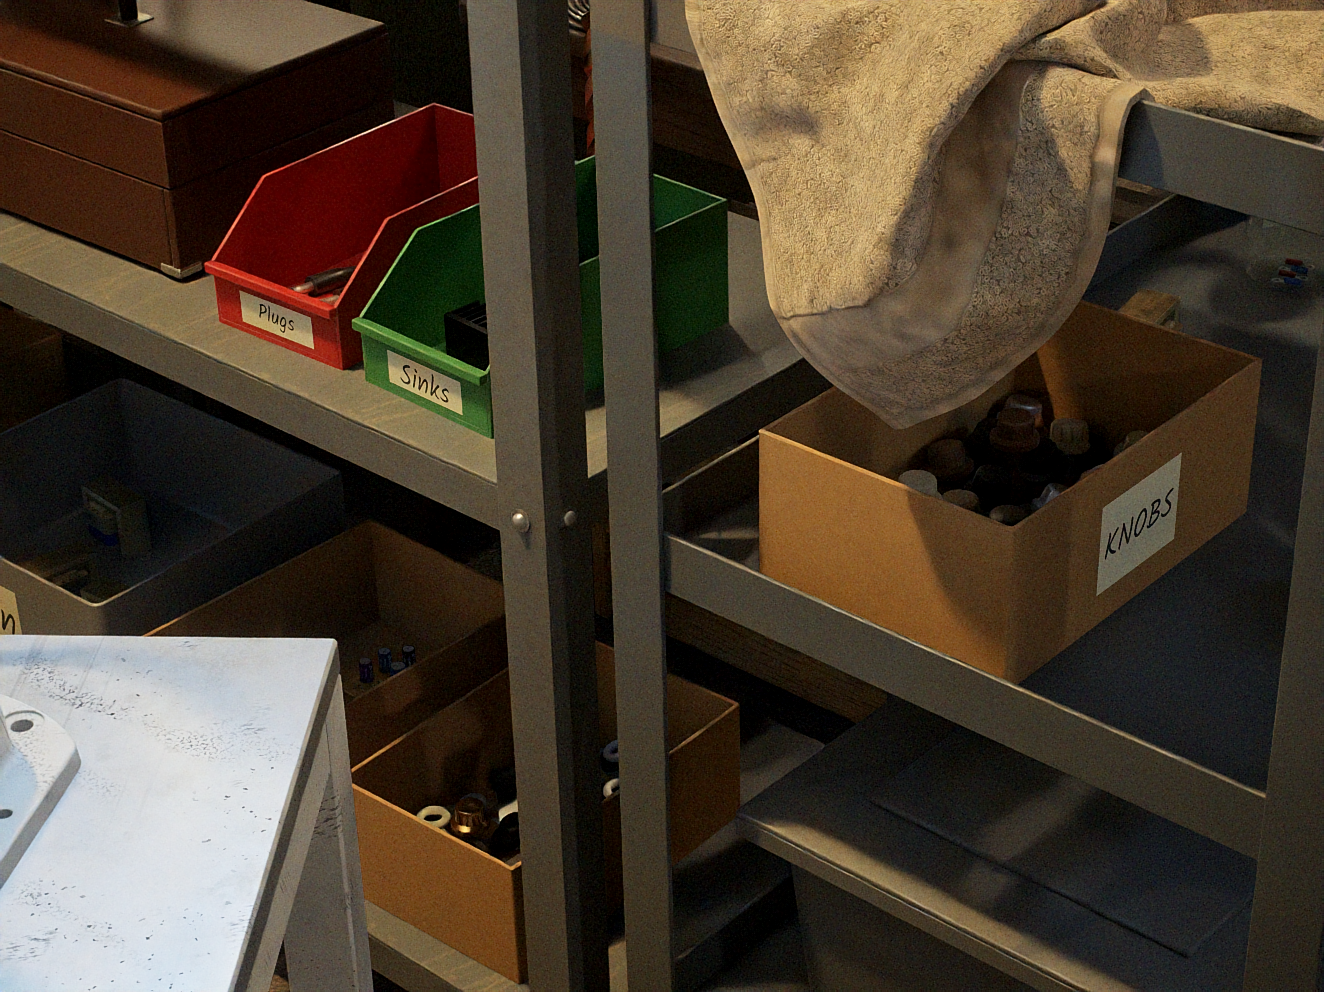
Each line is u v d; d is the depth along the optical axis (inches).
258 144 61.95
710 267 57.84
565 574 53.21
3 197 64.89
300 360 57.80
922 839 52.85
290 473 77.48
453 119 62.65
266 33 63.65
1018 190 40.55
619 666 52.46
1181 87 39.29
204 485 80.78
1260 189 37.77
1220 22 41.58
